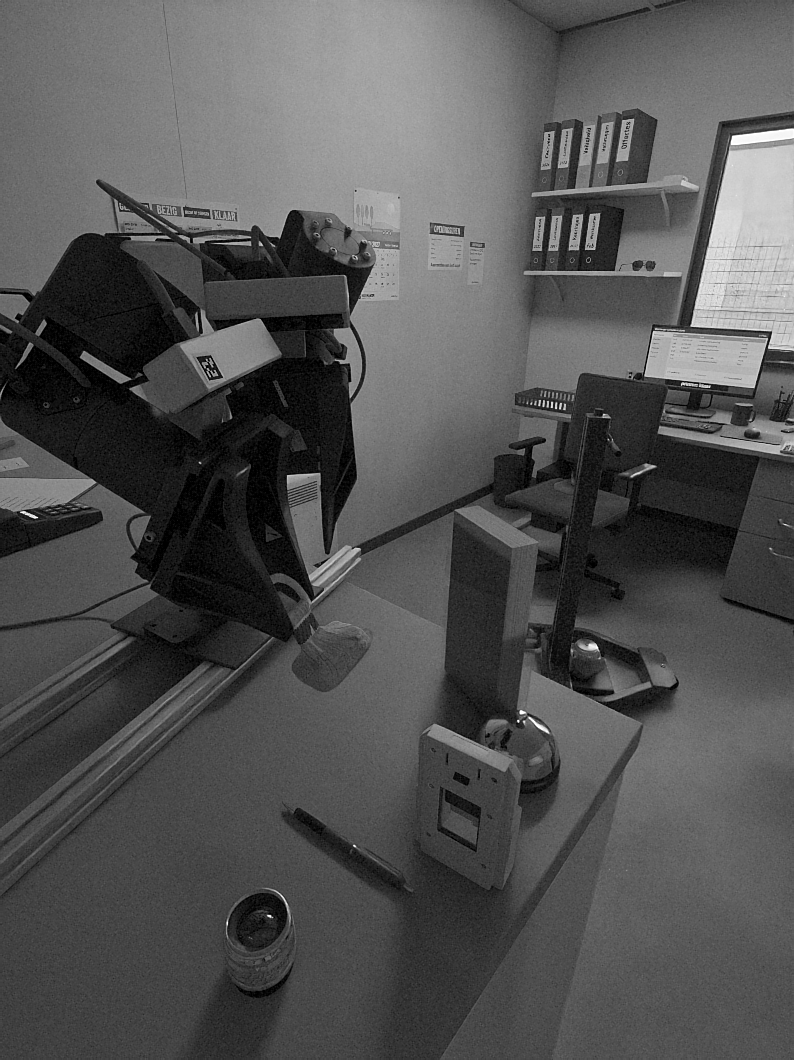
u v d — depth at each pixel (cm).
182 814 50.4
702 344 282.3
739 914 135.1
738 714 197.1
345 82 216.9
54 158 155.4
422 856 47.0
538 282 360.0
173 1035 35.8
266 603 34.0
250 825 49.5
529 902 44.1
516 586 53.8
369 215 243.9
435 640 74.8
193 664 69.7
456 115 266.5
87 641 73.7
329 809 51.0
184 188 183.4
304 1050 35.2
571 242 311.2
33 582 87.5
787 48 252.9
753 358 271.1
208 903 43.3
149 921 42.1
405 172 252.7
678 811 161.0
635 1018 115.9
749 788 168.5
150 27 163.6
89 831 48.8
